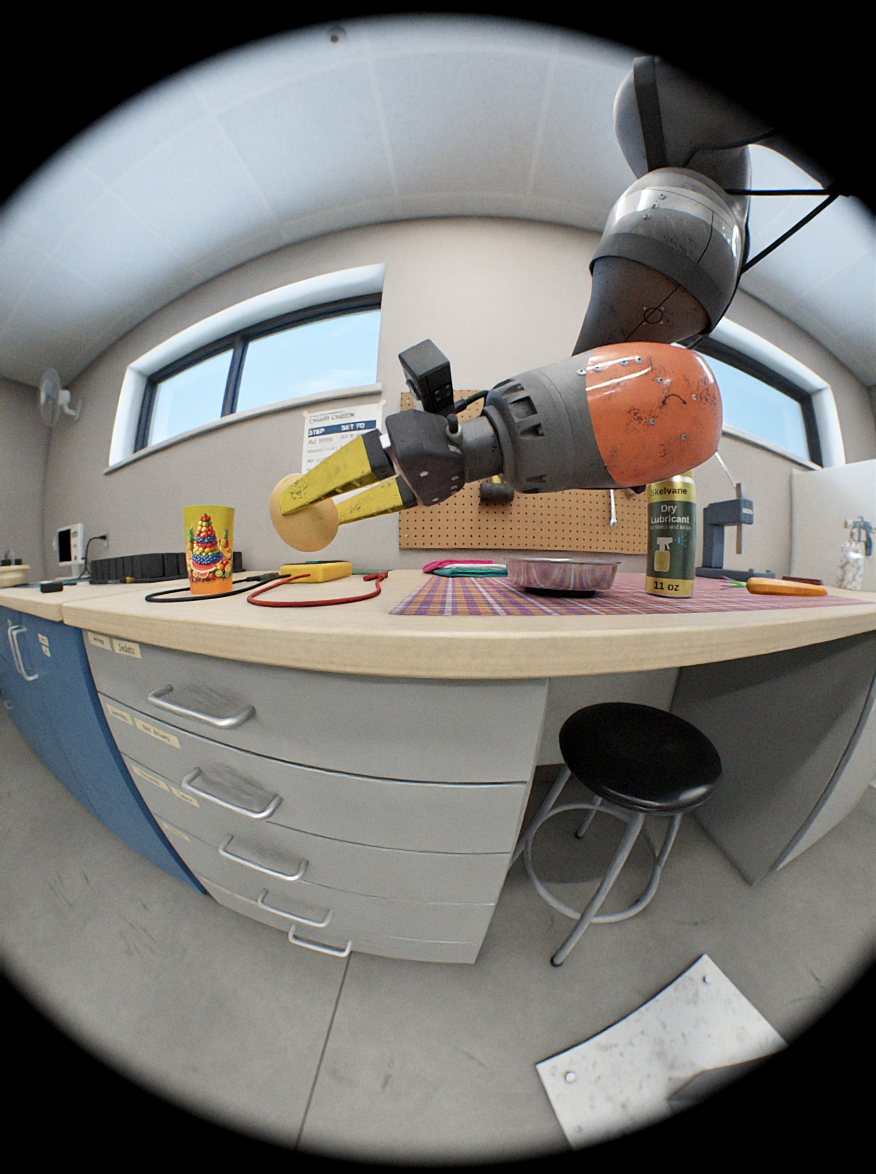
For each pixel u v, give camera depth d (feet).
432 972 0.977
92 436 3.026
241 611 0.691
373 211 1.984
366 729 0.664
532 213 1.915
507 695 0.623
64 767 1.144
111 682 0.771
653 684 2.853
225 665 0.677
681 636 0.492
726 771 1.714
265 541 3.000
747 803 1.323
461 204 1.904
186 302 2.533
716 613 0.602
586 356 0.470
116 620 0.615
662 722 1.366
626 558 2.720
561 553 2.777
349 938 0.943
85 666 0.832
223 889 0.989
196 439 2.888
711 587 1.278
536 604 0.808
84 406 2.951
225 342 3.182
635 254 0.310
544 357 2.467
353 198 1.710
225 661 0.675
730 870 1.108
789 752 1.082
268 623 0.571
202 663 0.686
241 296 2.511
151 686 0.733
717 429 0.423
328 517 0.686
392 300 2.465
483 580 1.597
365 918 0.862
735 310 1.867
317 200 1.632
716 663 2.186
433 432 0.523
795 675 1.203
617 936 1.011
